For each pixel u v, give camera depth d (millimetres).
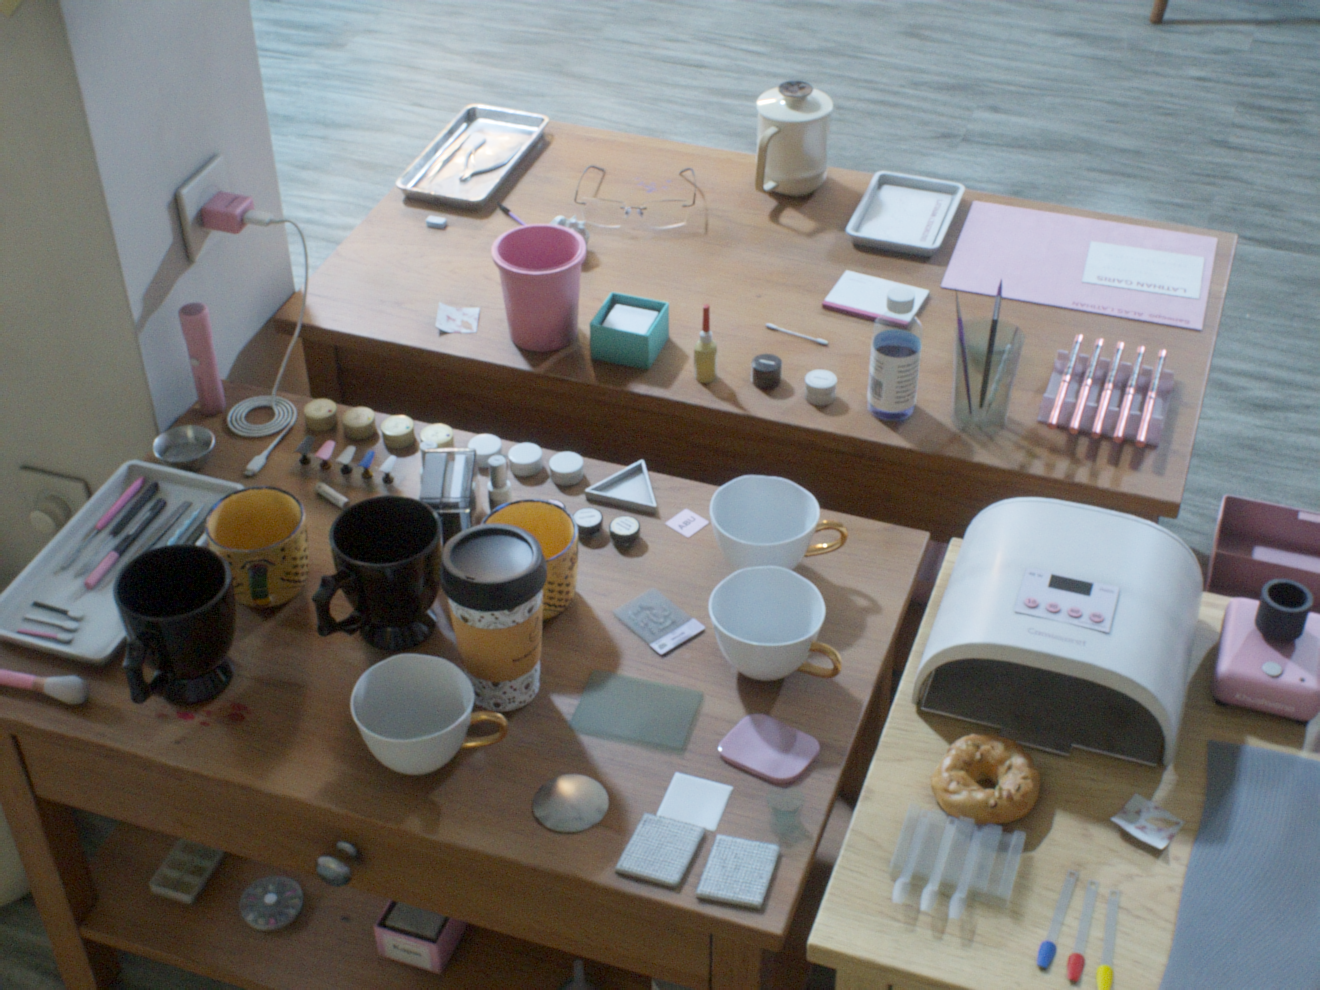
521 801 1493
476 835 1466
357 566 1547
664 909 1417
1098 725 1548
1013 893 1417
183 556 1573
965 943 1381
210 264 1935
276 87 3448
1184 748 1532
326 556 1729
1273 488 2506
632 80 3459
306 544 1663
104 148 1712
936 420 1886
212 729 1558
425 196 2224
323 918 1810
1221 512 2371
